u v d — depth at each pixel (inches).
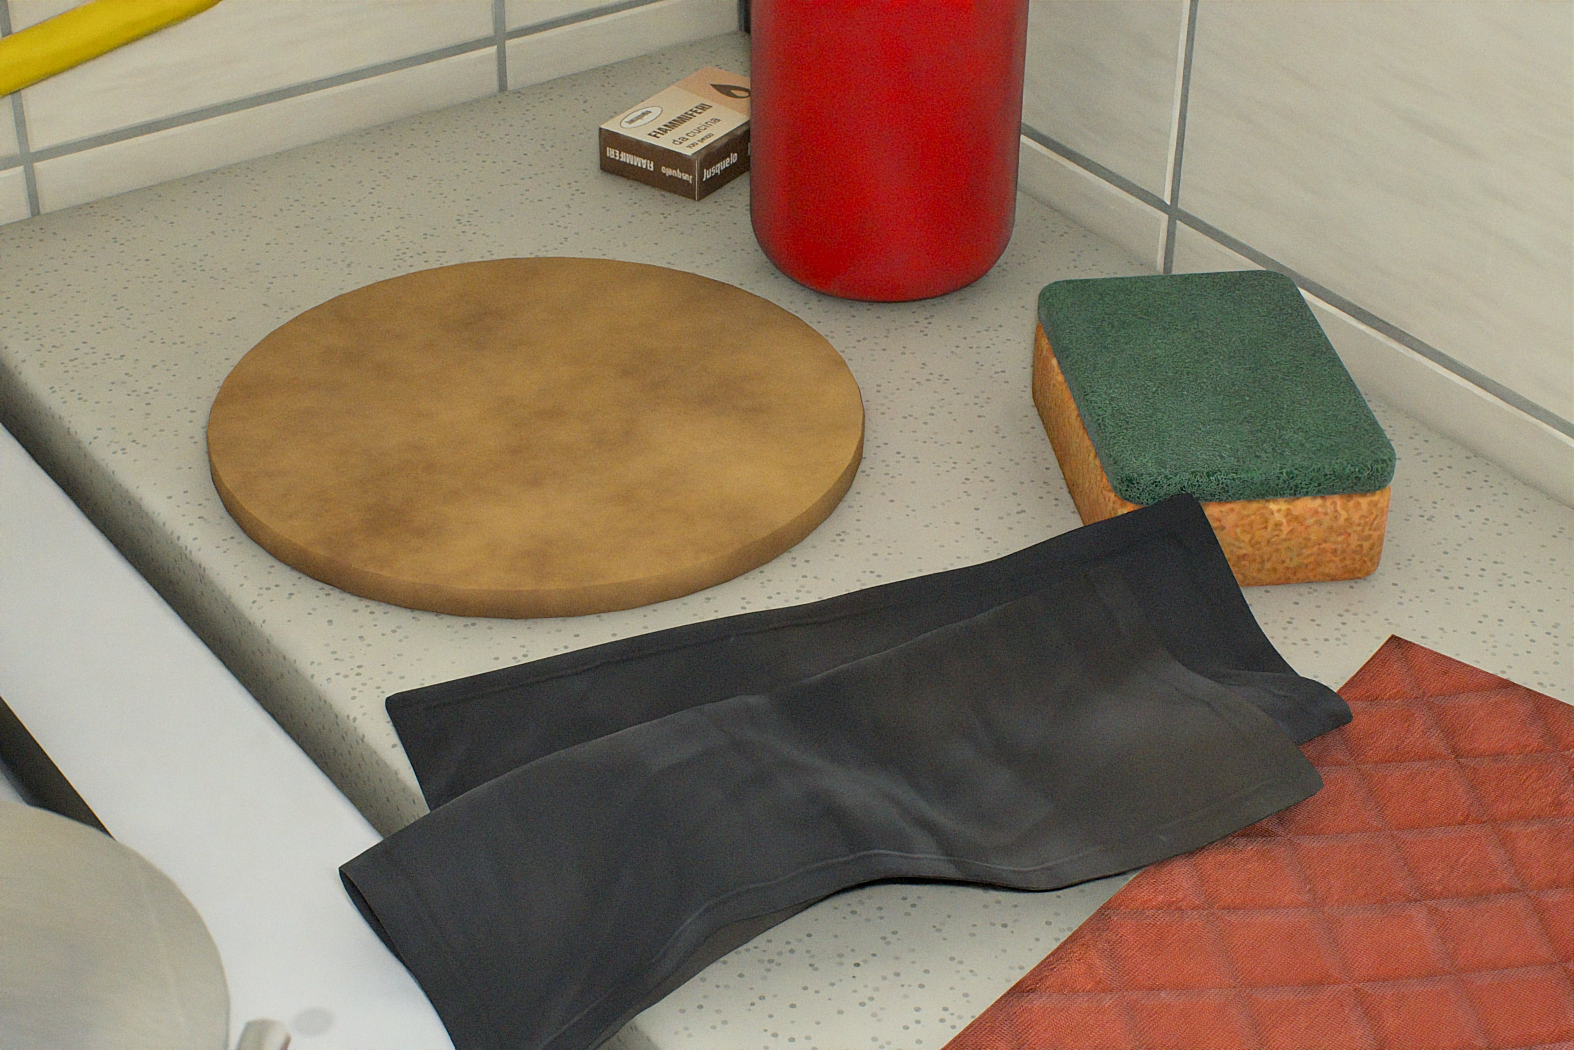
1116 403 25.33
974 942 21.08
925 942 21.07
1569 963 20.64
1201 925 20.89
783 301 29.51
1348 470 24.50
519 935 21.08
